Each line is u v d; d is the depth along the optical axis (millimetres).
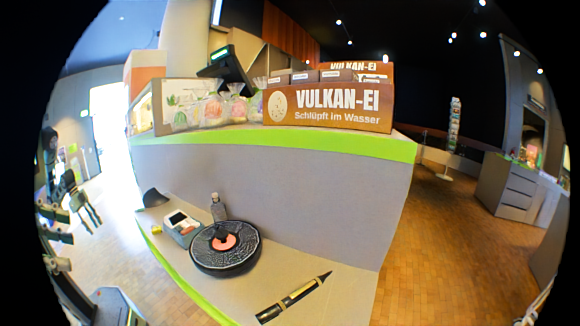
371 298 235
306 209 304
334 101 278
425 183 2658
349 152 234
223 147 340
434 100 6711
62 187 179
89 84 1886
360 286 261
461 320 521
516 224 1151
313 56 5759
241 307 220
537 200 835
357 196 253
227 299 230
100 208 1525
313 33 4866
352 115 273
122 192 2147
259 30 2954
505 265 707
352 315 210
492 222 1355
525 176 967
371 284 263
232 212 410
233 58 669
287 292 255
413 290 859
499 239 1039
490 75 2136
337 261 319
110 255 852
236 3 2017
